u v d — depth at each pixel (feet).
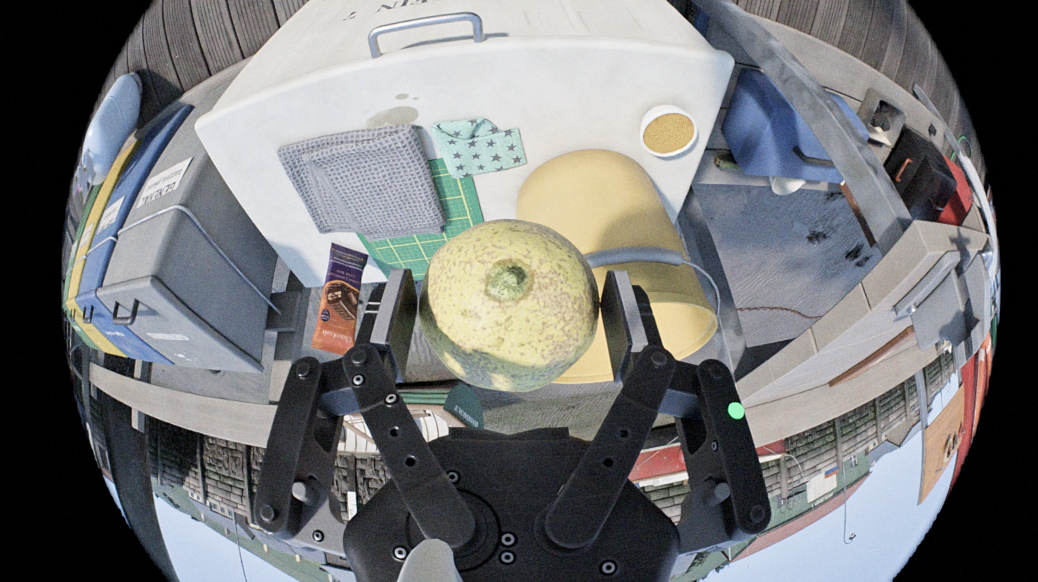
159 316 1.459
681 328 1.823
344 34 1.505
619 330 0.430
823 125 1.210
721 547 0.273
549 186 1.676
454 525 0.233
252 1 1.853
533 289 0.426
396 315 0.412
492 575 0.227
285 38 1.635
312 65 1.354
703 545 0.256
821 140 1.251
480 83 1.390
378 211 1.854
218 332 1.830
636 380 0.360
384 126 1.507
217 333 1.792
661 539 0.248
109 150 1.468
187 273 1.541
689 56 1.294
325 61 1.357
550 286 0.433
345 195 1.722
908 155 2.274
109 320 1.454
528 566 0.234
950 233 0.715
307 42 1.525
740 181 3.230
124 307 1.325
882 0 1.460
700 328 1.676
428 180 1.733
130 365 3.276
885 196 0.920
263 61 1.495
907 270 0.782
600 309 0.525
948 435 1.676
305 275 2.405
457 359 0.460
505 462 0.300
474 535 0.235
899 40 1.861
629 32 1.404
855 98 2.184
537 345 0.435
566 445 0.314
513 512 0.268
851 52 2.454
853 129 1.106
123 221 1.575
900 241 0.810
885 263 0.903
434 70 1.310
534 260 0.435
